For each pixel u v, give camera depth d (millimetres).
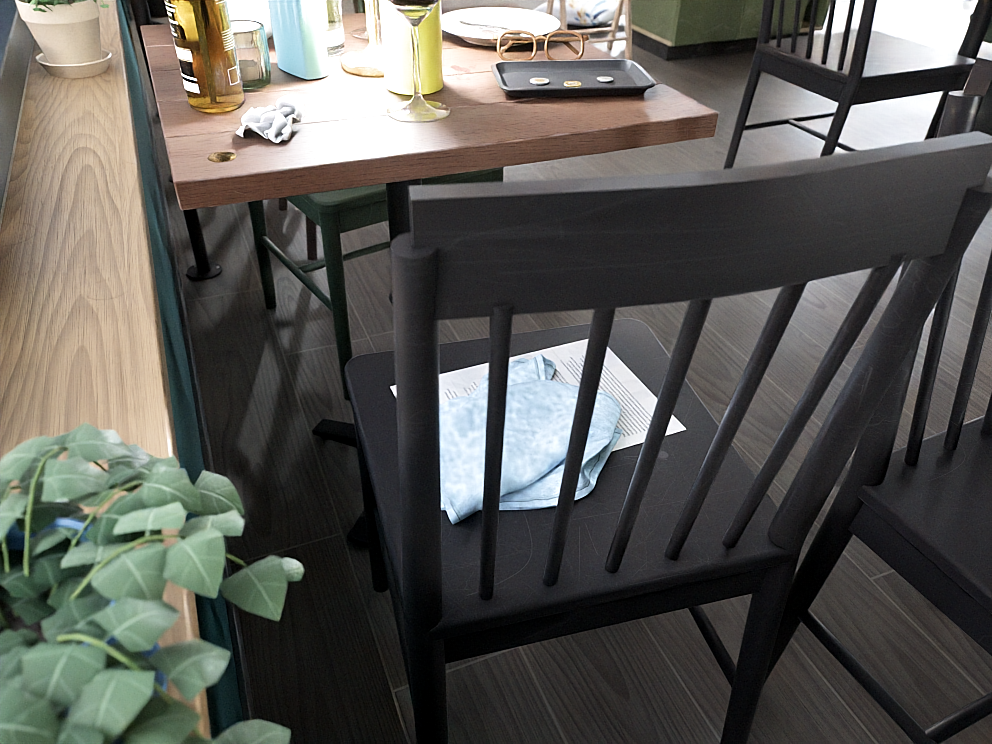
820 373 599
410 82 958
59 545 415
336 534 1369
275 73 1026
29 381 695
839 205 472
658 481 845
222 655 374
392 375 988
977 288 2103
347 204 1414
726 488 839
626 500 667
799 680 1164
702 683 1156
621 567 750
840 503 884
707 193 436
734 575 790
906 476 860
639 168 2736
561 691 1140
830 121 3154
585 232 437
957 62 2181
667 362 1023
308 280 1659
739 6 3732
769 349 552
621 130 899
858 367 625
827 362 590
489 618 705
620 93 979
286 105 862
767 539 783
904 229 506
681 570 750
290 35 983
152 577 383
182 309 1804
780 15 2240
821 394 612
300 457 1524
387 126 879
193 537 402
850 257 503
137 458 504
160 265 1492
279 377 1728
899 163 471
